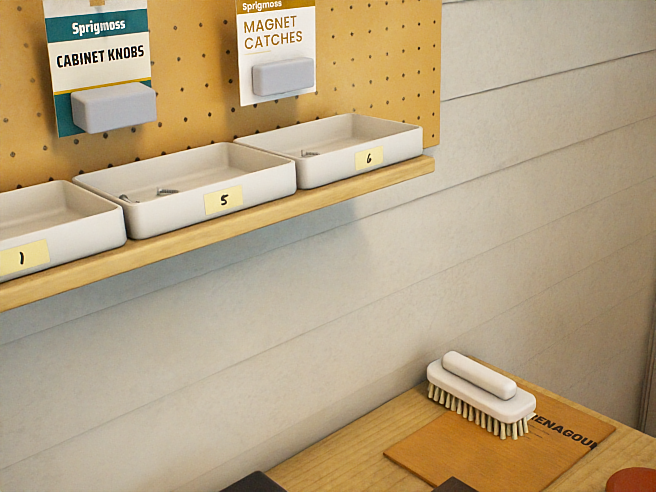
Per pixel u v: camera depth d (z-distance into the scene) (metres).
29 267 0.483
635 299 1.459
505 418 0.895
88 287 0.673
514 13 0.981
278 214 0.599
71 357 0.681
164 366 0.751
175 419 0.779
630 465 0.866
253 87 0.652
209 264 0.755
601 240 1.300
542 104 1.076
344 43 0.768
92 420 0.711
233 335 0.801
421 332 1.022
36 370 0.662
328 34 0.751
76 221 0.497
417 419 0.966
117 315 0.702
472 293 1.080
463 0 0.905
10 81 0.561
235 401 0.828
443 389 0.969
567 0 1.053
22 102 0.570
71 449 0.707
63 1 0.530
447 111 0.942
